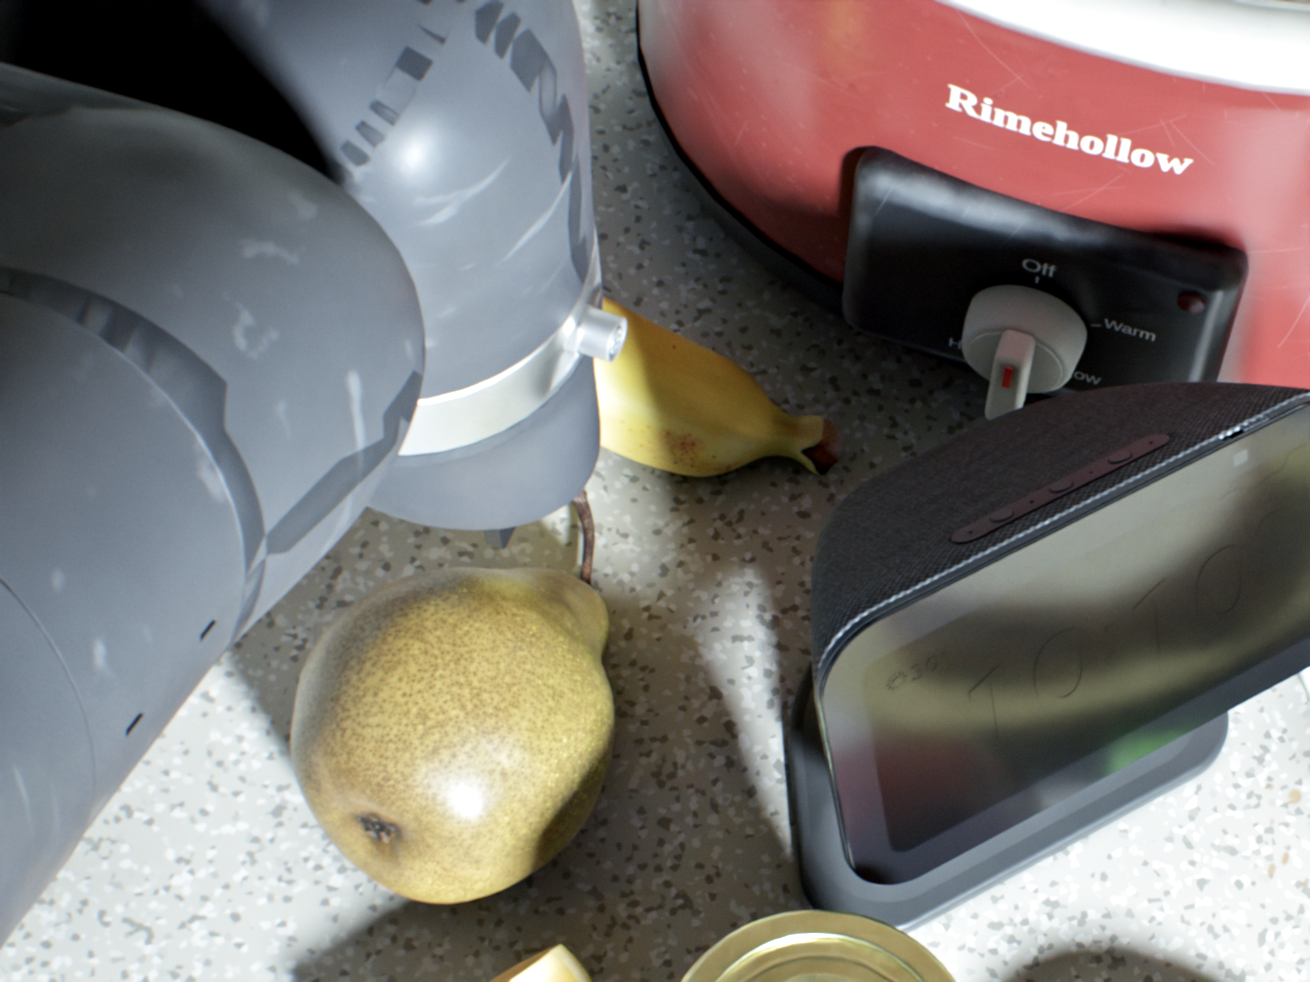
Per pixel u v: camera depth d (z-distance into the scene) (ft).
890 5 2.525
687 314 2.982
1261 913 2.761
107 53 1.869
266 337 1.610
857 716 2.332
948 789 2.438
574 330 2.107
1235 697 2.576
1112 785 2.784
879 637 2.297
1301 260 2.692
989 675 2.388
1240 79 2.461
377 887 2.675
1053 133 2.584
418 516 2.257
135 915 2.638
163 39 1.857
